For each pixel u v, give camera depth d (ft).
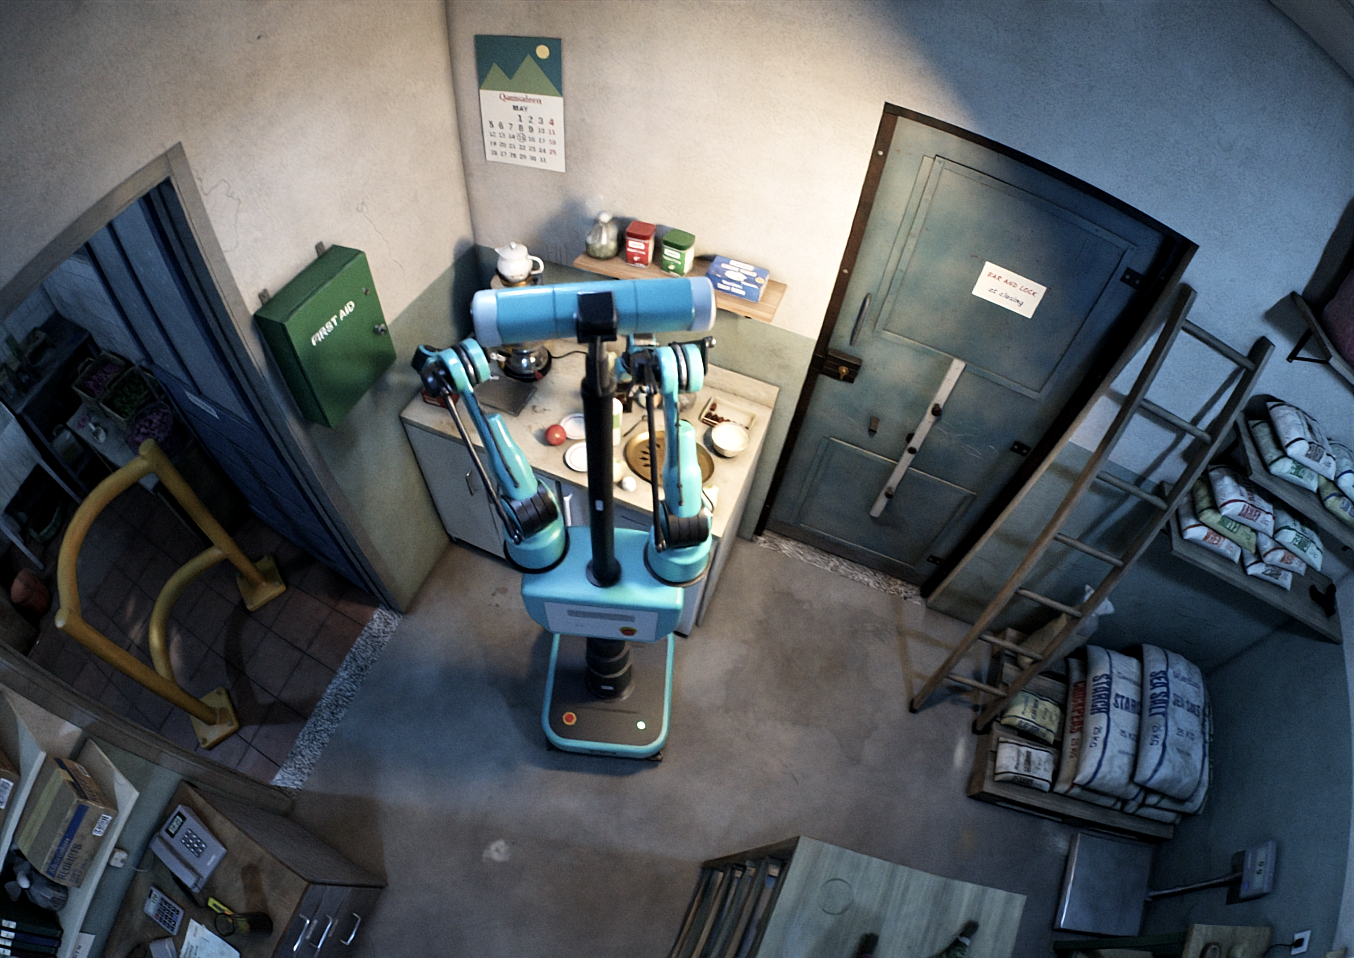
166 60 2.407
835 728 8.013
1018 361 5.672
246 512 9.356
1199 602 6.398
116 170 2.505
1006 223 4.656
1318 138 2.131
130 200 2.719
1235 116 2.582
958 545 8.173
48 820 2.561
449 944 6.093
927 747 7.864
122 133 2.405
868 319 6.130
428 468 7.633
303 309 4.340
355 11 3.656
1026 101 3.534
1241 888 4.297
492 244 6.902
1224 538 4.711
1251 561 4.690
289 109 3.645
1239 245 3.313
